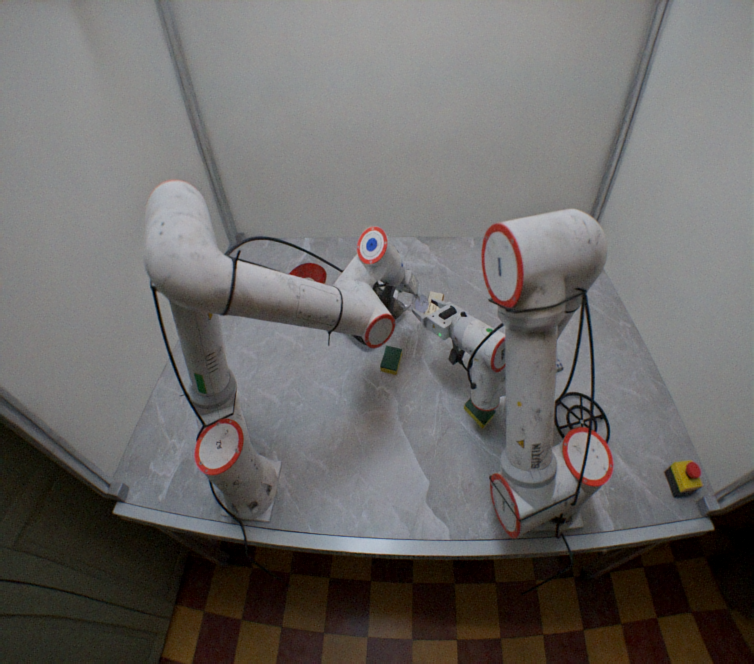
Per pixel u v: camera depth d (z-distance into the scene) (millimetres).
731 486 646
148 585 1104
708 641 1057
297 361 1087
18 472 667
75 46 659
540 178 1297
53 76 615
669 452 815
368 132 1229
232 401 754
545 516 587
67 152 672
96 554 883
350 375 1045
